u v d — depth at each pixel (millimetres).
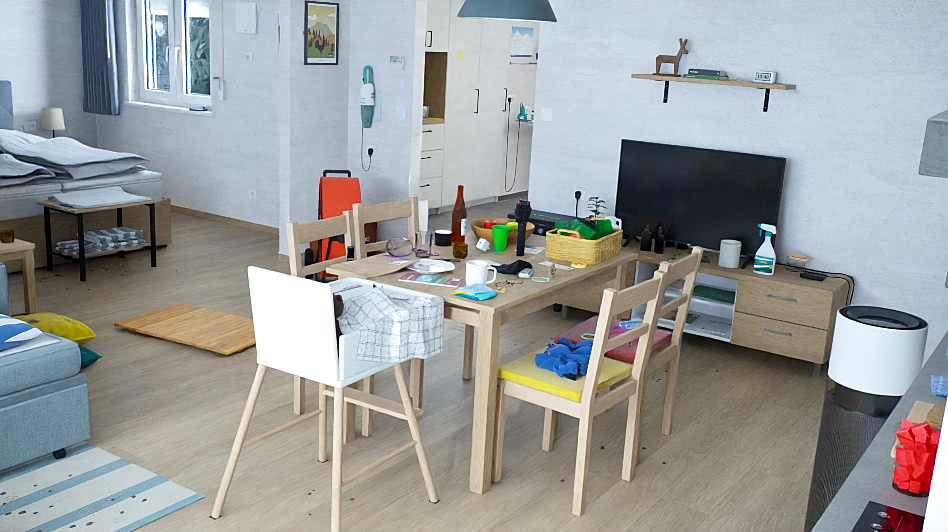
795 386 4844
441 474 3665
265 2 7266
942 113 968
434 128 8549
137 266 6448
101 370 4539
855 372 2617
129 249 6768
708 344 5447
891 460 1843
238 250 7053
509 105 9534
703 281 5616
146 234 6866
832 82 5035
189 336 4976
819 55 5049
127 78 8369
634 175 5545
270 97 7414
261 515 3288
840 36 4973
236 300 5792
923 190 4877
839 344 2662
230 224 7924
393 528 3250
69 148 7026
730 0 5264
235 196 7842
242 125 7647
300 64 6493
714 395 4656
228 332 5079
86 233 6272
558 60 5931
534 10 3583
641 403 3765
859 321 2622
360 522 3277
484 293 3395
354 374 3039
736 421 4347
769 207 5128
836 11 4963
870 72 4921
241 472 3592
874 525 1570
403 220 6868
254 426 4006
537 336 5419
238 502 3368
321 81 6693
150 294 5818
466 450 3887
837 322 2682
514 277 3715
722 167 5237
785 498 3628
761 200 5146
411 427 3334
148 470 3569
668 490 3638
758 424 4327
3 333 3419
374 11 6686
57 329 4402
